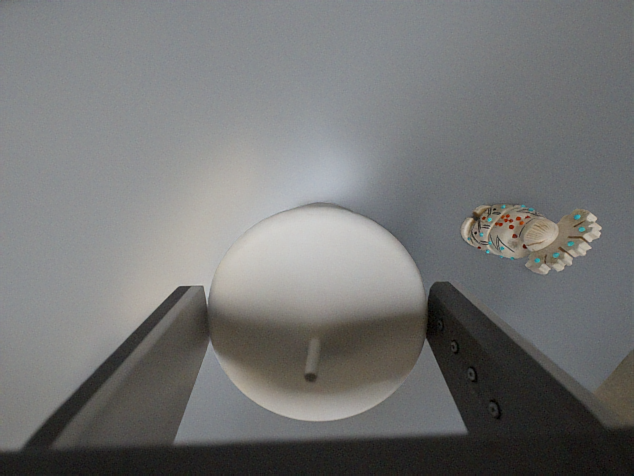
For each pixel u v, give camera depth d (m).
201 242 0.217
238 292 0.087
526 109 0.203
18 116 0.207
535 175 0.209
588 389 0.228
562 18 0.196
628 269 0.217
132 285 0.221
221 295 0.090
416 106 0.204
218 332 0.091
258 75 0.202
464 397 0.075
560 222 0.147
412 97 0.203
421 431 0.234
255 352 0.087
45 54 0.202
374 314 0.084
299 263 0.084
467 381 0.073
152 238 0.217
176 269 0.219
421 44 0.199
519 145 0.206
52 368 0.230
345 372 0.085
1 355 0.229
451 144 0.207
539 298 0.220
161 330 0.069
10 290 0.223
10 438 0.238
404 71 0.201
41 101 0.205
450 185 0.210
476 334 0.070
